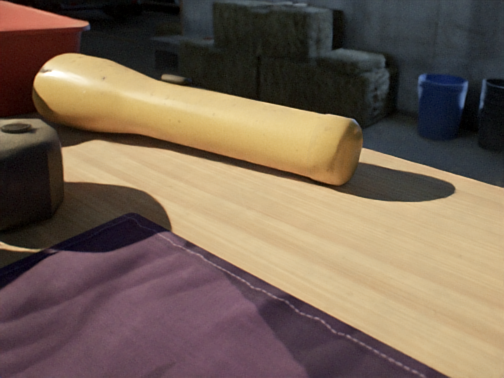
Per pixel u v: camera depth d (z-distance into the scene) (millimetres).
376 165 297
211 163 285
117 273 179
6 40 324
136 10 8014
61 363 138
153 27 6763
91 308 160
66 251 190
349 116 2919
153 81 303
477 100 2925
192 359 142
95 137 314
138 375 135
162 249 195
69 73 303
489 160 2522
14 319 153
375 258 200
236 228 216
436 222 232
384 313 168
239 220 223
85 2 6205
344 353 148
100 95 295
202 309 163
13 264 180
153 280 176
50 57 351
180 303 165
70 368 136
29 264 181
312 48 3058
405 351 151
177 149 303
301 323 159
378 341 154
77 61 312
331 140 248
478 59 2867
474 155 2581
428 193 263
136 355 142
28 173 196
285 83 3144
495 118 2591
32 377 133
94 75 301
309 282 182
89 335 149
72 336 148
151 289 171
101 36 5713
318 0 3432
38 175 198
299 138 254
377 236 217
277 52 3140
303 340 152
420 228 226
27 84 344
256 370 140
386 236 217
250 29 3219
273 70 3179
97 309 160
